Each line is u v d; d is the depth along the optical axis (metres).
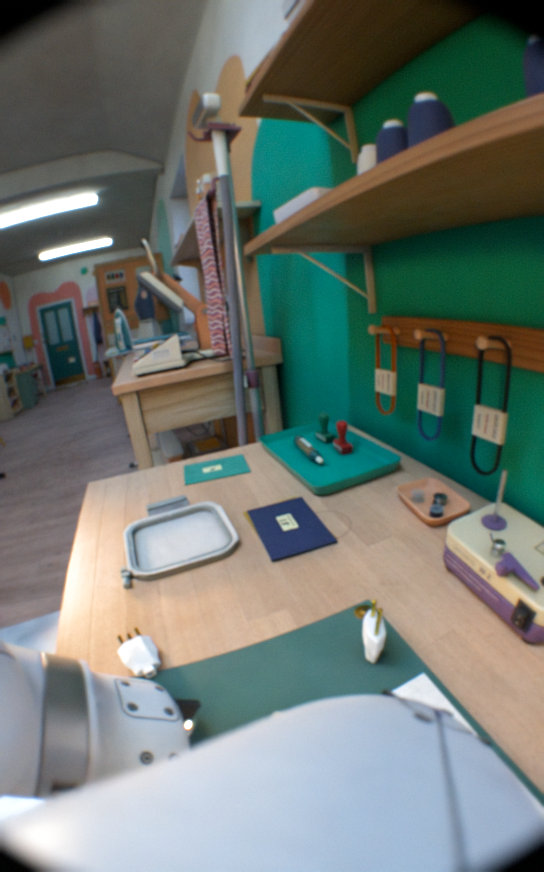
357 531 0.437
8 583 1.416
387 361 0.643
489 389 0.432
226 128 0.605
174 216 2.945
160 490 0.602
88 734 0.104
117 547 0.453
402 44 0.277
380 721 0.058
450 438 0.530
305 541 0.424
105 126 2.135
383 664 0.252
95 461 2.865
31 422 4.698
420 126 0.245
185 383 1.086
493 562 0.276
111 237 5.970
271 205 0.925
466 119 0.298
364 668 0.252
